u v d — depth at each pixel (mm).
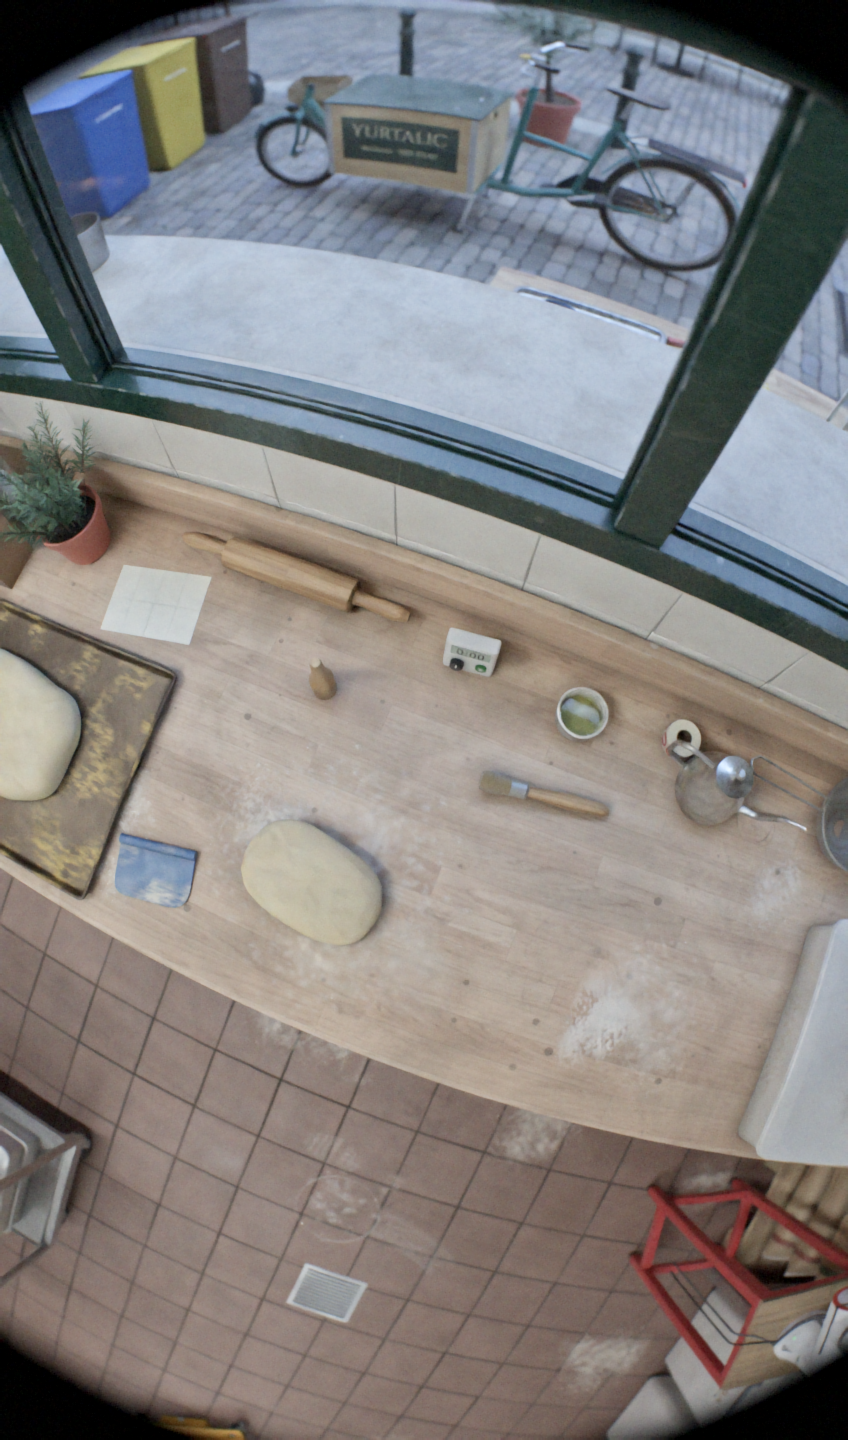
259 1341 1415
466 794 1021
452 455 814
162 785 1009
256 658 1068
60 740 979
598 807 1000
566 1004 941
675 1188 1615
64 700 1001
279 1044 1726
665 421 590
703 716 1065
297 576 1050
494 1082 907
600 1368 1399
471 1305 1494
